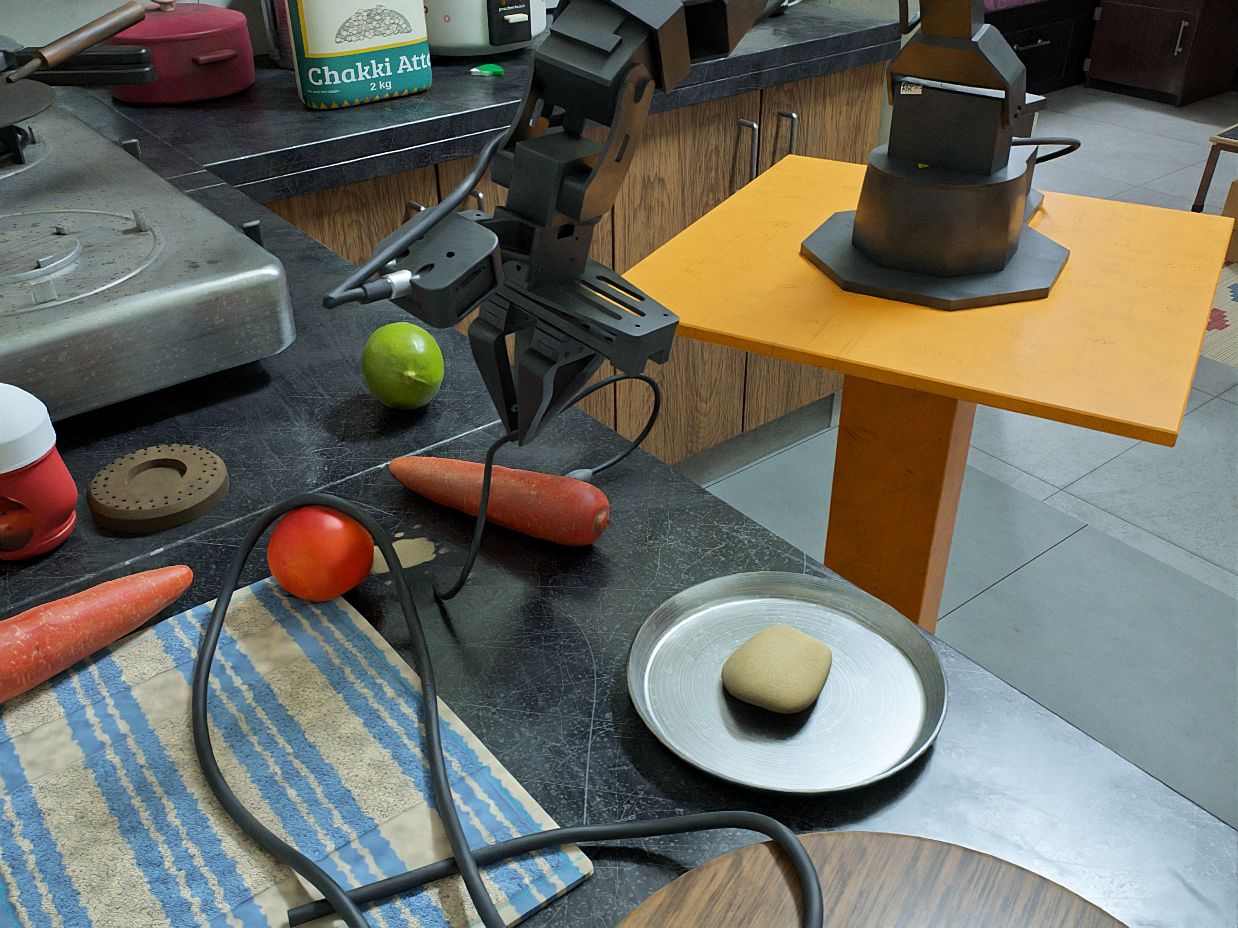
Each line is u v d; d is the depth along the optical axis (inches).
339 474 29.22
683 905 16.50
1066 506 85.27
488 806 19.70
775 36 73.53
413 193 60.35
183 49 59.35
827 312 33.48
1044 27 178.44
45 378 29.04
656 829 18.80
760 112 73.94
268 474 29.27
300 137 55.44
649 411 79.40
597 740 21.19
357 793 19.99
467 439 30.63
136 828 19.41
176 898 18.20
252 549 26.50
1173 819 19.43
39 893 18.32
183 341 30.93
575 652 23.28
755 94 72.80
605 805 19.88
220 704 21.93
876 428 38.96
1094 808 19.66
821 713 21.59
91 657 23.14
